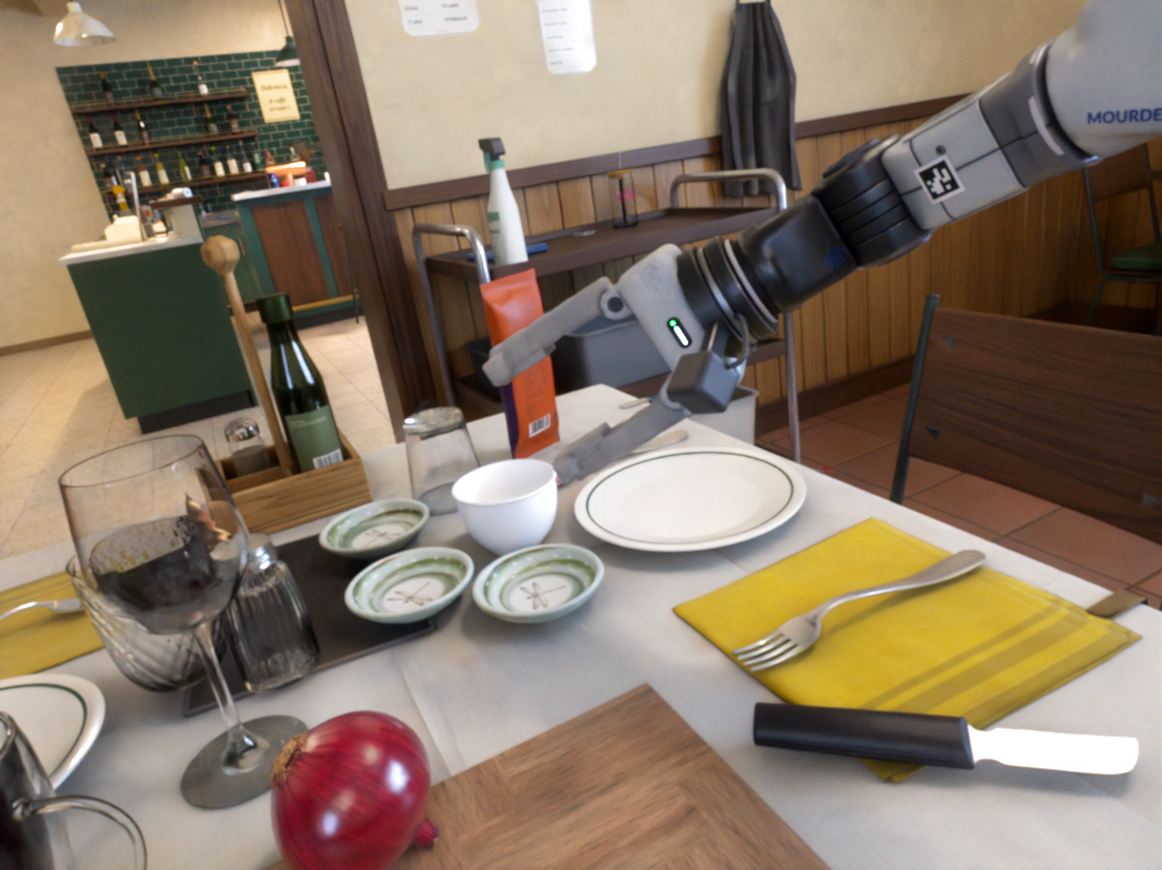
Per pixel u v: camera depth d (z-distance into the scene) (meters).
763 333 0.425
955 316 0.926
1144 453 0.748
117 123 7.256
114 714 0.521
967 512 2.071
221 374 4.114
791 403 2.087
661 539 0.611
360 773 0.337
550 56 2.105
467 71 2.017
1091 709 0.401
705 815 0.372
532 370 0.810
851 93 2.598
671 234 1.784
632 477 0.730
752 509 0.644
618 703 0.455
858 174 0.380
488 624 0.554
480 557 0.650
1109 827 0.338
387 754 0.348
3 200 7.104
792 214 0.398
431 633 0.554
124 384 3.923
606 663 0.493
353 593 0.578
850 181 0.383
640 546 0.590
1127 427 0.764
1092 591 0.490
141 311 3.877
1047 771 0.369
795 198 2.602
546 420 0.841
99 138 7.196
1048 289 3.331
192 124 7.604
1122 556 1.787
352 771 0.337
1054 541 1.883
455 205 2.090
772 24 2.323
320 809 0.330
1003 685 0.422
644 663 0.487
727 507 0.654
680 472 0.733
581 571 0.580
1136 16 0.266
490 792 0.406
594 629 0.529
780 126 2.430
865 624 0.489
